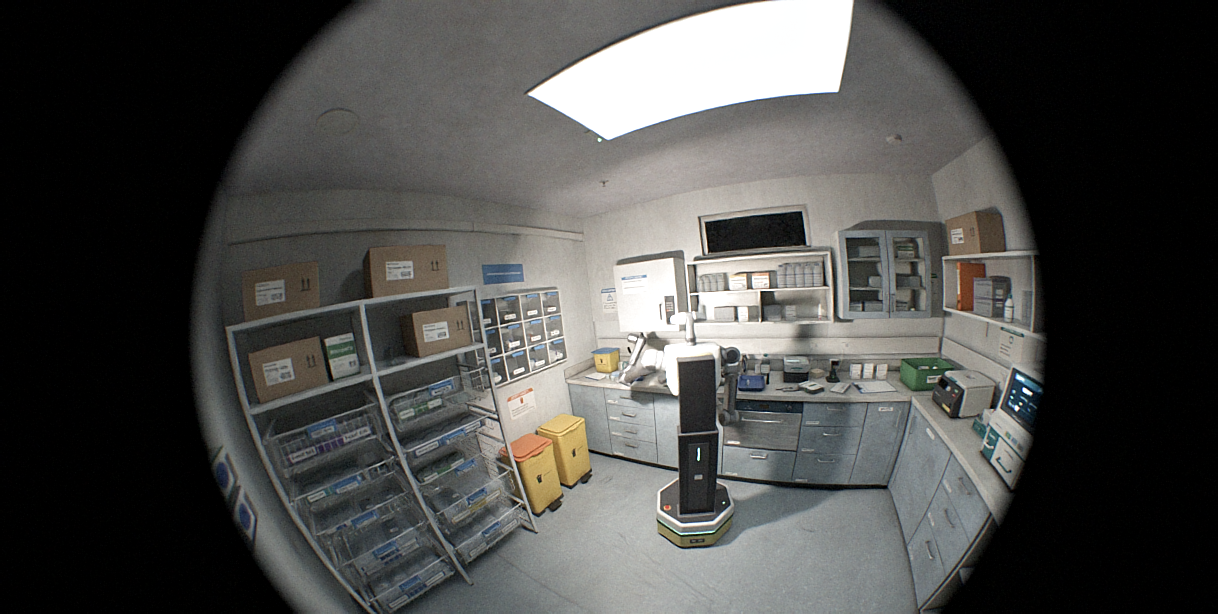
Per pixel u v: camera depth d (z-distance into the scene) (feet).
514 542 5.537
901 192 4.599
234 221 1.509
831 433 5.353
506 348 6.919
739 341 7.905
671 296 7.825
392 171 3.642
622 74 2.618
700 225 8.143
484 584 4.146
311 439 2.284
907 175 4.336
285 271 2.127
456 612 3.262
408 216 4.786
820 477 5.582
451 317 4.752
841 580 2.998
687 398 4.812
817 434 5.546
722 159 5.470
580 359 9.974
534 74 2.421
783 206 6.643
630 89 2.957
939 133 2.123
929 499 2.537
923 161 3.366
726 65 2.352
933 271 4.526
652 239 8.821
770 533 4.921
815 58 1.823
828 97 2.565
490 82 2.369
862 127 3.072
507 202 7.022
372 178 3.560
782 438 6.032
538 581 4.399
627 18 1.667
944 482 2.248
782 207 6.755
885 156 3.844
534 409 8.059
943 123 1.805
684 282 8.433
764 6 1.256
